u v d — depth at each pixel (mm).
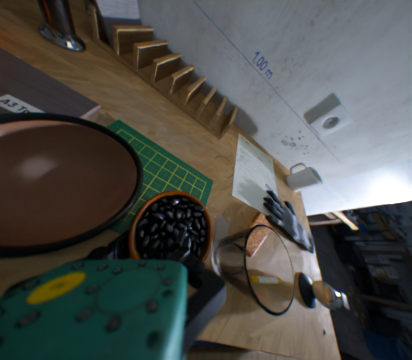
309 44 308
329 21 277
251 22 309
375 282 2232
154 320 51
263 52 341
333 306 267
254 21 306
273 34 313
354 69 318
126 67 313
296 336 247
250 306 224
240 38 334
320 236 2327
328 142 465
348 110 381
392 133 392
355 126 405
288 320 253
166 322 52
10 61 180
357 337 1657
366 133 411
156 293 63
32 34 222
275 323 236
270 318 234
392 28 262
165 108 325
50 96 188
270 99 417
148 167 229
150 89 325
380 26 264
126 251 143
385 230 2010
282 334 234
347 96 358
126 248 142
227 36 338
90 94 233
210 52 372
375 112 367
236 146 436
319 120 414
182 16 334
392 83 317
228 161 374
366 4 251
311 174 457
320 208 759
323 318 308
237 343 189
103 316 51
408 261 2027
